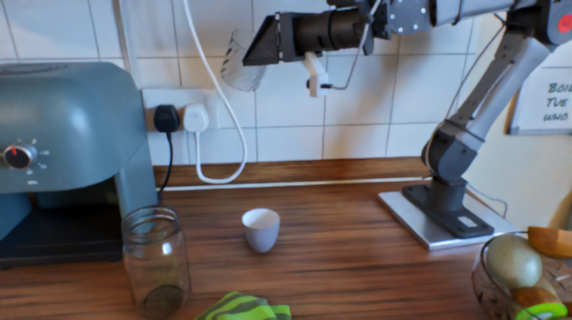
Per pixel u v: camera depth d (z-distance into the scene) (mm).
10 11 644
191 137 767
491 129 830
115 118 485
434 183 664
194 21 678
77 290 516
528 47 559
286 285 524
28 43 667
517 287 424
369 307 485
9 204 613
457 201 653
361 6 486
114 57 690
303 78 738
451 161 619
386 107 779
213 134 768
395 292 511
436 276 541
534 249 435
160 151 773
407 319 466
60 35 667
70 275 545
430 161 640
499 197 907
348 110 774
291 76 734
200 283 528
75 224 631
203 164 789
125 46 679
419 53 739
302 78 738
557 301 392
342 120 782
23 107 407
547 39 549
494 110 596
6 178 429
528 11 572
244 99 744
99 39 675
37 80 431
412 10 512
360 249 603
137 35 678
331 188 808
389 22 504
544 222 952
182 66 708
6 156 404
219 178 805
